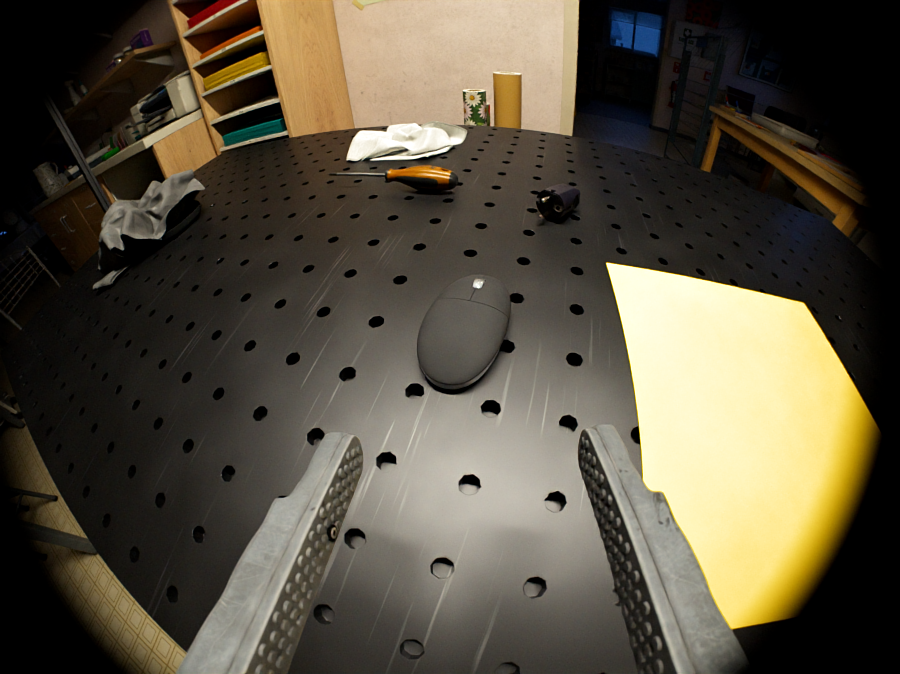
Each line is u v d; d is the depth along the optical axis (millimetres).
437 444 195
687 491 150
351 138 636
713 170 2411
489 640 117
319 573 69
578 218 350
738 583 103
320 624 125
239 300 301
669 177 445
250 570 55
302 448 198
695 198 395
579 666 99
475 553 151
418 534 160
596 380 212
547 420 198
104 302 353
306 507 77
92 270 453
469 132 588
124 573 127
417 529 162
